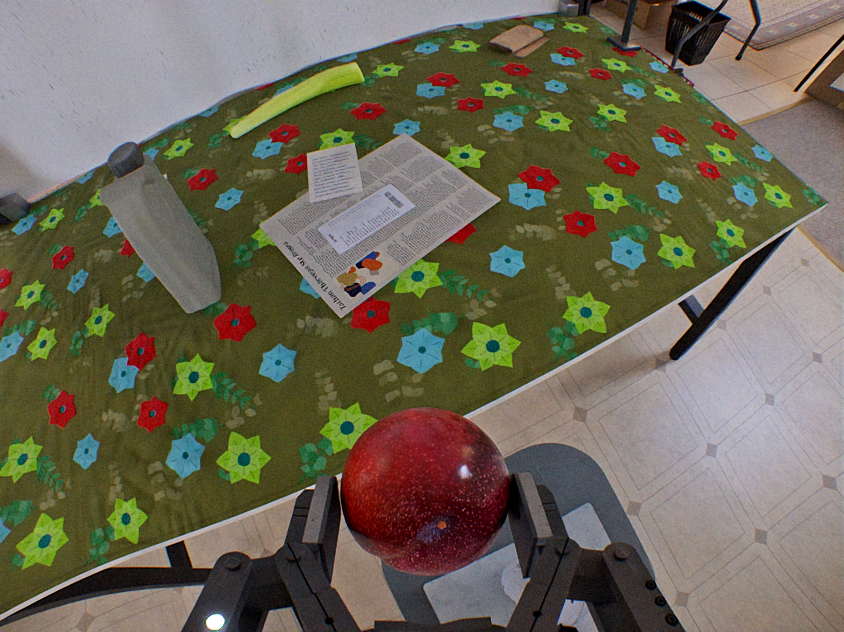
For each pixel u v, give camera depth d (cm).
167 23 63.2
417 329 54.4
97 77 64.2
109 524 43.7
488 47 85.4
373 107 75.9
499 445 115.9
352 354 53.3
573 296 55.3
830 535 94.0
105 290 60.7
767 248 74.2
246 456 47.9
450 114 73.6
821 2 235.9
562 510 79.5
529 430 117.2
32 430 49.8
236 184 68.8
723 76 199.9
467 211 62.4
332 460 47.4
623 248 58.4
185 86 74.8
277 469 47.1
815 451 104.5
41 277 63.6
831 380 114.5
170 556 84.0
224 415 50.3
